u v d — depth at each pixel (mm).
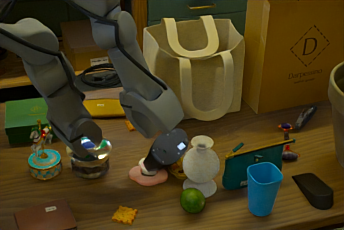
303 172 1275
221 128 1419
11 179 1233
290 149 1348
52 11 3014
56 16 3036
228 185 1201
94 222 1125
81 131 1109
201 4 2607
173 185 1227
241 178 1200
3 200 1175
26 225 1088
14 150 1323
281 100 1485
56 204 1141
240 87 1447
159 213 1151
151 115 1137
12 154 1310
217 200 1188
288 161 1308
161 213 1151
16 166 1272
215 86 1437
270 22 1334
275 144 1209
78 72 2708
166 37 1450
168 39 1346
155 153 1204
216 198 1194
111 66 2628
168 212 1154
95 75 2528
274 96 1468
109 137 1376
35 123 1332
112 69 2622
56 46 951
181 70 1311
